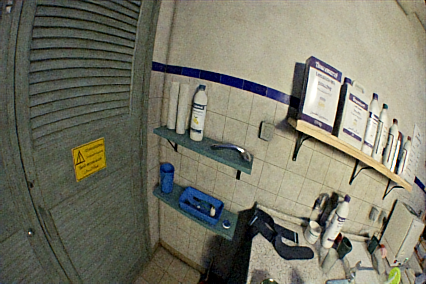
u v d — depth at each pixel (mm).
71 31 306
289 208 829
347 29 475
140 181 967
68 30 291
